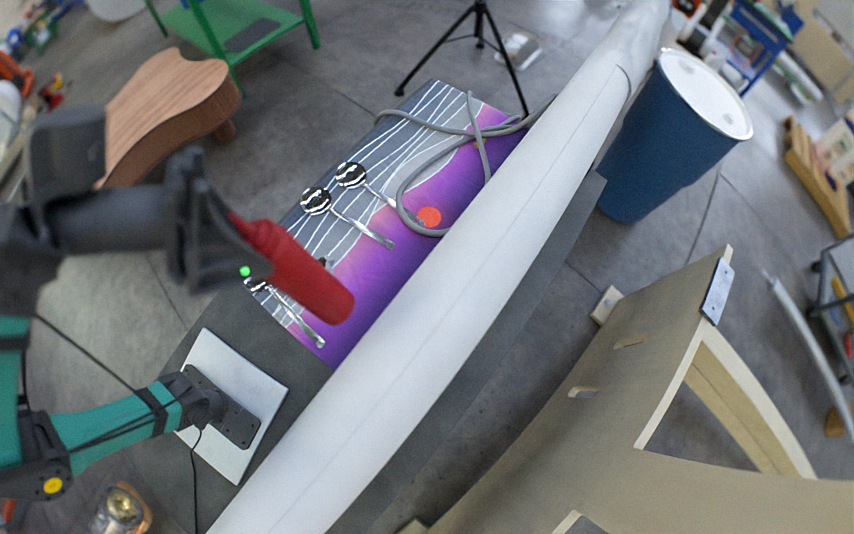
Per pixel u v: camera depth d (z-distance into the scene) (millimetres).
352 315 591
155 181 1421
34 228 147
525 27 1792
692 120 694
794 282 1210
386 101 1534
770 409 684
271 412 524
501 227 461
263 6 1608
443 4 1877
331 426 379
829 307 914
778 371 1054
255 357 565
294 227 648
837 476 720
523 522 571
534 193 480
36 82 2275
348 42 1721
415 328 418
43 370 1067
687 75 726
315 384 552
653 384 573
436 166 691
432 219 650
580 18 1886
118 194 189
